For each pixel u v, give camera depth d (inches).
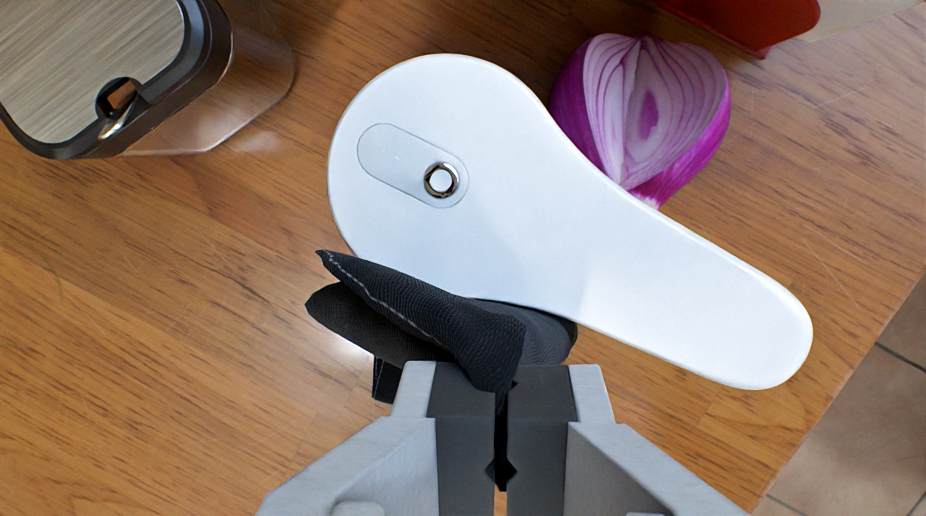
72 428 12.94
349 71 11.19
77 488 13.20
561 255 6.37
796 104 10.79
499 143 6.30
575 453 3.11
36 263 12.30
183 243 12.01
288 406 12.51
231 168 11.67
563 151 6.21
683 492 2.59
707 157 9.00
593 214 6.26
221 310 12.22
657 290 6.28
